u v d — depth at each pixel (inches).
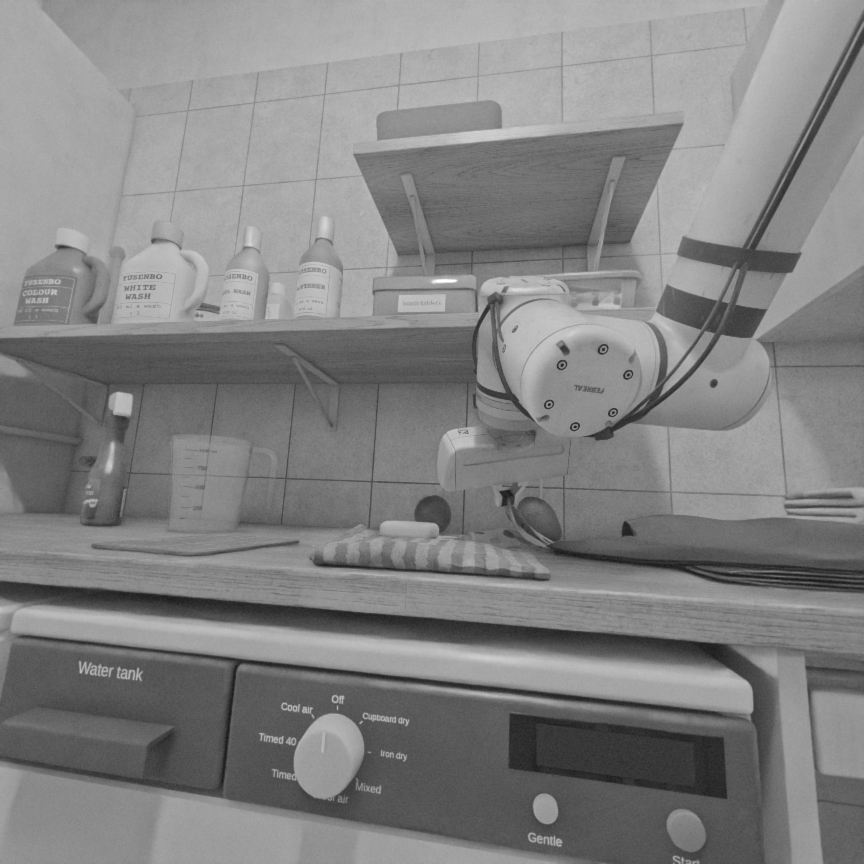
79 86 41.74
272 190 43.37
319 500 37.09
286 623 14.73
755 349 16.06
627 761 11.27
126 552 16.06
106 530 24.52
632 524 26.30
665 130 25.64
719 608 11.91
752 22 38.23
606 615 12.32
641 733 11.34
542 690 12.00
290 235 42.13
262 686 13.13
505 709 11.97
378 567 14.82
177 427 40.50
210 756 13.03
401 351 29.68
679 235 36.03
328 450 37.73
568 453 23.58
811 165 12.21
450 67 42.49
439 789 11.89
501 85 41.22
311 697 12.85
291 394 39.21
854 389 31.99
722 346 14.87
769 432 32.41
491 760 11.81
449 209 33.30
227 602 17.27
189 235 44.06
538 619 12.59
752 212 13.08
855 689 11.90
